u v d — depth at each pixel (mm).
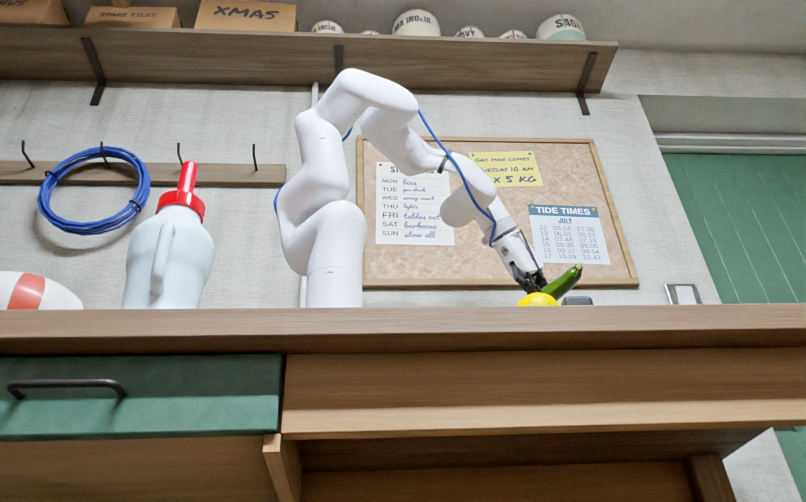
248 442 780
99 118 1853
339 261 1038
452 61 1952
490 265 1620
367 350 827
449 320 813
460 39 1896
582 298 901
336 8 2061
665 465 1292
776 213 2129
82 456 790
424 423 778
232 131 1860
